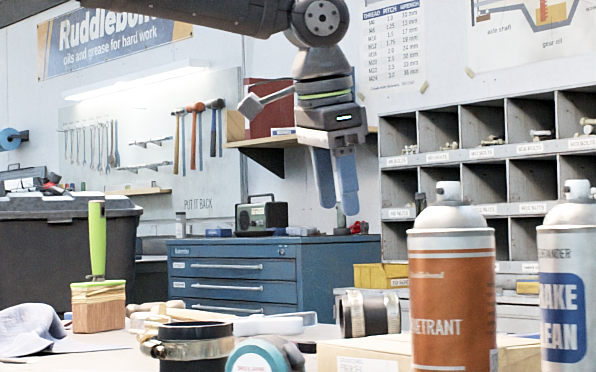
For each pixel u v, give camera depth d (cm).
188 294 524.4
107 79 720.7
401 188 465.7
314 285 457.8
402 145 467.0
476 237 87.5
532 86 435.8
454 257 87.0
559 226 91.9
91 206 202.9
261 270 476.8
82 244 455.9
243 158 596.0
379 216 508.1
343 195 138.7
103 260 203.4
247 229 545.7
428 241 87.7
